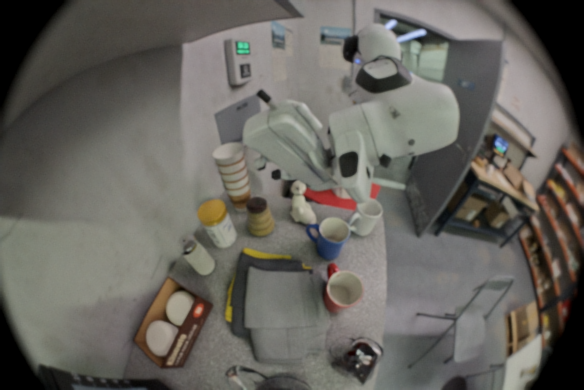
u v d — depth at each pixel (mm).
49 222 94
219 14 148
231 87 568
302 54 1255
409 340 838
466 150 795
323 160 253
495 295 777
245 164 505
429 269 1225
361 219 460
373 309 349
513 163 886
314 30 1039
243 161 465
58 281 97
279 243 500
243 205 560
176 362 223
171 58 273
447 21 427
